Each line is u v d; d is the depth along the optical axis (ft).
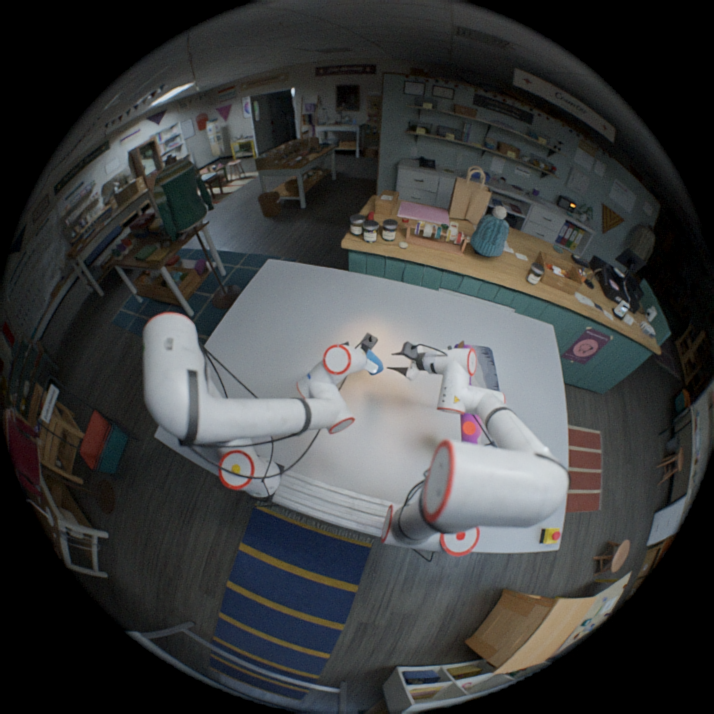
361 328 4.008
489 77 8.932
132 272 9.139
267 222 10.657
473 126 6.366
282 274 4.728
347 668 2.267
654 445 4.555
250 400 1.451
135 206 8.538
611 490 4.200
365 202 11.754
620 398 5.831
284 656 2.373
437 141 7.375
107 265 8.567
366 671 2.194
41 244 4.813
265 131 16.452
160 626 1.791
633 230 5.949
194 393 1.109
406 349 2.426
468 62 6.791
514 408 3.267
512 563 3.720
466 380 2.162
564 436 2.979
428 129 6.643
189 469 4.844
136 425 5.270
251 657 2.131
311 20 2.371
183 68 3.271
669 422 4.858
